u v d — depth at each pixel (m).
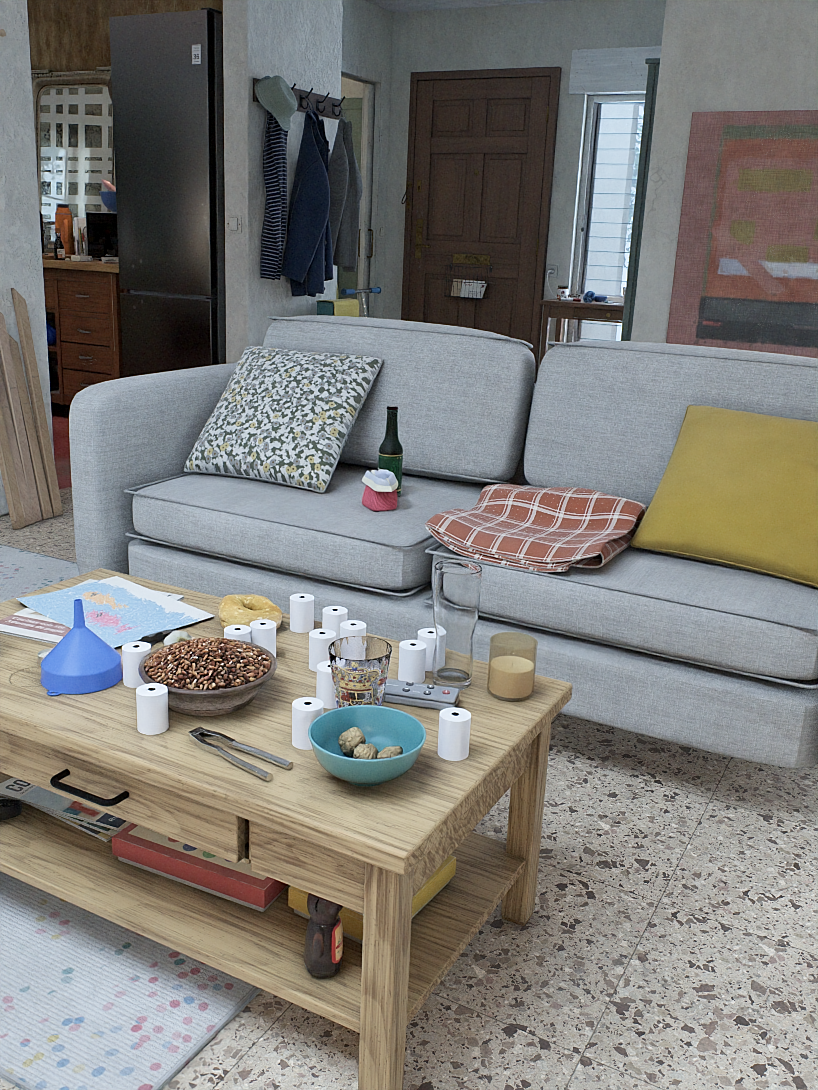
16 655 1.611
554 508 2.276
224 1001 1.476
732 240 3.773
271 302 5.100
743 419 2.248
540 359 6.528
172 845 1.561
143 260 5.154
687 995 1.537
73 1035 1.403
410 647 1.557
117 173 5.102
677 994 1.538
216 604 1.866
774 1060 1.420
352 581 2.295
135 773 1.315
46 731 1.382
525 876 1.646
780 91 3.607
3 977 1.504
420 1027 1.452
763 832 1.977
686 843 1.929
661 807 2.049
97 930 1.613
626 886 1.792
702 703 1.946
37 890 1.703
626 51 6.113
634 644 2.001
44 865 1.571
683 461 2.225
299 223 5.020
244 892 1.482
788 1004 1.527
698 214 3.808
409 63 6.811
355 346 2.801
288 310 5.239
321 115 5.166
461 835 1.375
